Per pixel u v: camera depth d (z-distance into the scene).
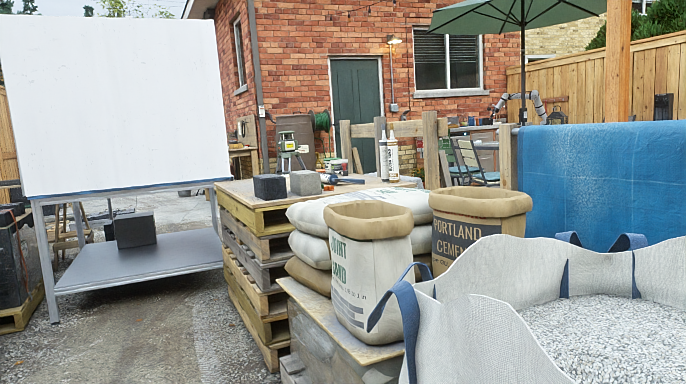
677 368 0.900
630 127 1.361
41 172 2.702
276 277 2.171
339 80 6.966
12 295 2.826
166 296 3.199
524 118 5.148
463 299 0.797
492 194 1.590
